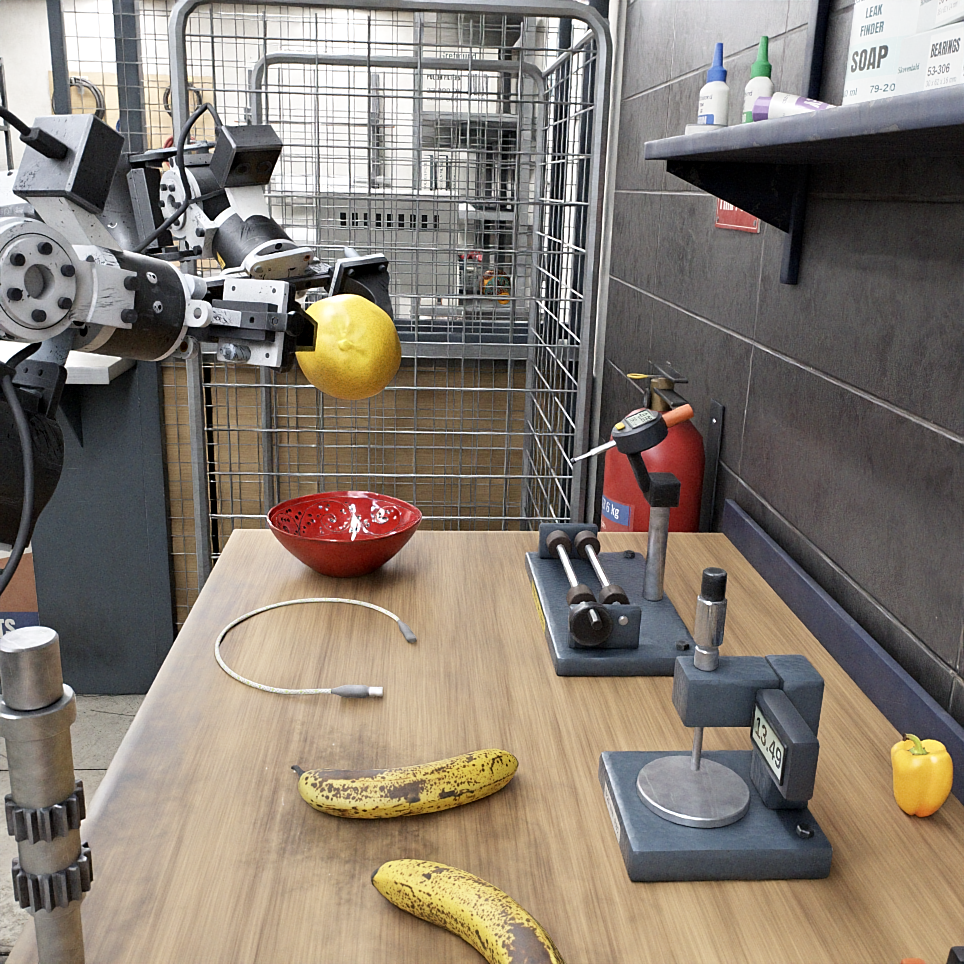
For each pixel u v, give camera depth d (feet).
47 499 1.550
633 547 4.440
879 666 3.085
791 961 2.065
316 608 3.701
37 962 2.000
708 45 5.244
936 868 2.367
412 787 2.447
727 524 4.589
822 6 3.702
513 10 4.815
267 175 2.511
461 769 2.509
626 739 2.883
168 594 8.642
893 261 3.189
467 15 12.139
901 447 3.123
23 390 1.535
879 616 3.257
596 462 8.314
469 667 3.284
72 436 8.243
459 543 4.421
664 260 6.120
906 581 3.082
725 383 4.894
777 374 4.195
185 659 3.278
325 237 8.541
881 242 3.272
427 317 19.068
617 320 7.518
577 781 2.670
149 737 2.815
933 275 2.942
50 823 1.776
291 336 1.792
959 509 2.788
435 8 4.792
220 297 2.303
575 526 4.031
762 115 2.948
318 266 2.573
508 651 3.406
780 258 4.176
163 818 2.462
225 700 3.028
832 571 3.625
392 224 8.518
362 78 21.637
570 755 2.792
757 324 4.447
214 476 8.563
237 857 2.329
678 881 2.295
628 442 3.457
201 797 2.550
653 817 2.374
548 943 1.944
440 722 2.942
